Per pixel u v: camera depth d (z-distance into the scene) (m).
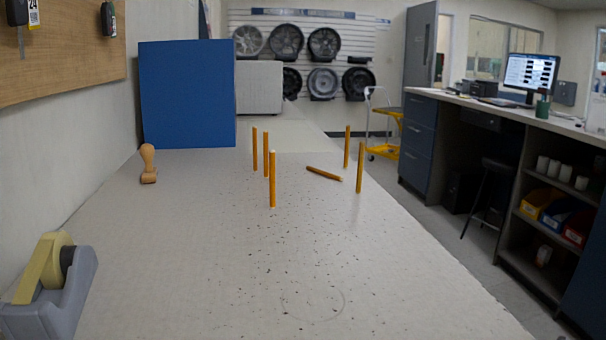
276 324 0.285
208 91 0.817
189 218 0.481
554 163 1.424
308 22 4.296
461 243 2.059
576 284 1.158
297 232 0.454
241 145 0.893
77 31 0.456
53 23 0.379
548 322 1.270
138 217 0.473
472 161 2.585
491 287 1.592
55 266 0.262
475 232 2.194
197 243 0.415
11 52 0.292
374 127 4.959
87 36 0.496
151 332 0.261
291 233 0.451
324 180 0.652
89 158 0.552
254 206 0.531
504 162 1.801
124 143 0.749
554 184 1.363
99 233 0.418
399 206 0.539
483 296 0.312
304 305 0.312
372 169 3.531
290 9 4.200
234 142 0.871
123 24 0.671
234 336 0.268
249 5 4.093
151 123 0.815
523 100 4.779
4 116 0.304
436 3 3.682
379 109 3.561
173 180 0.629
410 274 0.360
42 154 0.393
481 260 1.852
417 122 2.693
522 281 1.586
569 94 4.746
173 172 0.673
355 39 4.478
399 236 0.444
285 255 0.398
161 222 0.464
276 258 0.391
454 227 2.277
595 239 1.083
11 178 0.318
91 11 0.500
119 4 0.633
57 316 0.214
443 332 0.269
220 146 0.867
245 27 4.035
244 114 1.330
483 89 2.273
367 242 0.430
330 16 4.318
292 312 0.302
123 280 0.328
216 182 0.627
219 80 0.814
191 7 1.727
